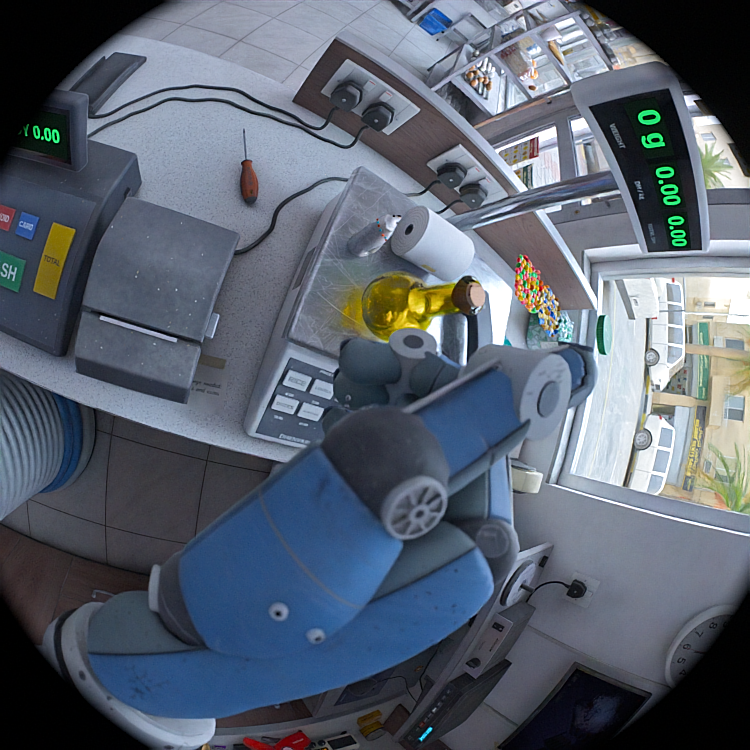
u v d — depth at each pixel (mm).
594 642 428
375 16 1290
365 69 289
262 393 351
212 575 58
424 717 450
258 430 369
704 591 261
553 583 612
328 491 66
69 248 198
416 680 744
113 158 194
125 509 943
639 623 362
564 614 540
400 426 73
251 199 358
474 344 411
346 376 151
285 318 365
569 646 473
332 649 57
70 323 237
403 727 462
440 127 379
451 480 75
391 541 67
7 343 190
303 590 56
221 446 392
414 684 744
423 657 732
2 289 154
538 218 508
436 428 79
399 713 686
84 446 763
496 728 445
